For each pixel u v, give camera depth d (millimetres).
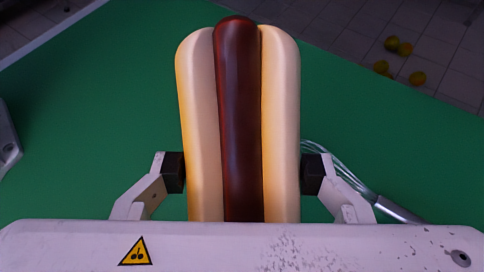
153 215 381
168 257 101
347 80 489
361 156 412
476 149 409
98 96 498
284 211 141
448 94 1417
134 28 593
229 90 131
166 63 533
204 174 141
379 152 414
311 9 1830
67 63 547
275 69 127
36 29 1861
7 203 400
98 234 107
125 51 557
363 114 451
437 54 1566
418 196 377
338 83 487
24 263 99
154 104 482
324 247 103
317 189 147
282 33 125
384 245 104
